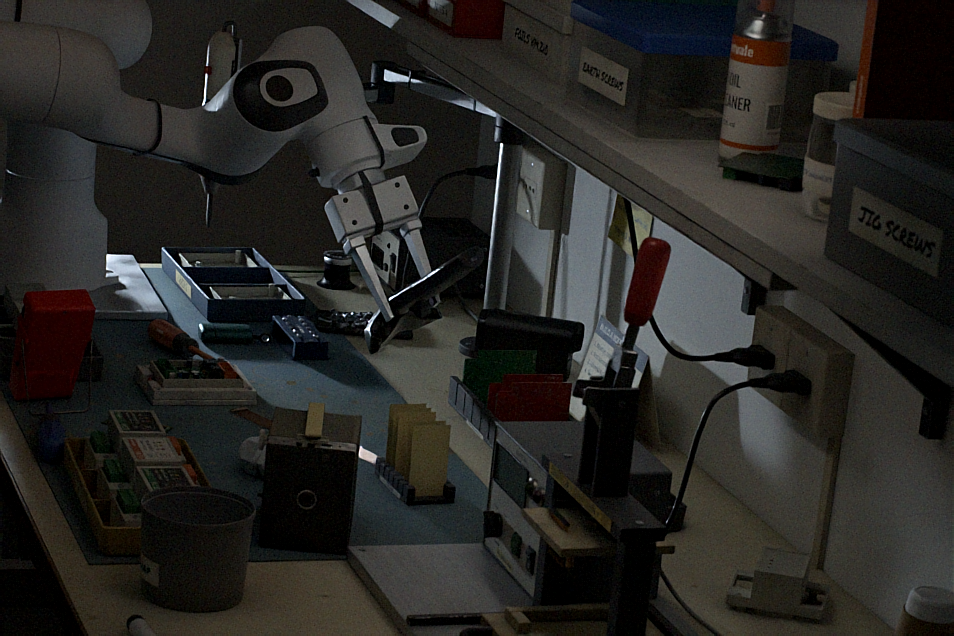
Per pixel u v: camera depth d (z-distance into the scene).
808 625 2.484
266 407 2.961
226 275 3.431
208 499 2.438
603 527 2.302
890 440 2.507
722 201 2.246
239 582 2.388
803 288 2.051
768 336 2.691
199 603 2.365
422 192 4.714
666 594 2.528
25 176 3.250
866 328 1.952
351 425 2.587
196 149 3.084
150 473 2.521
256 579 2.462
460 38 2.918
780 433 2.732
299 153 4.623
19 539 2.892
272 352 3.170
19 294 3.130
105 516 2.549
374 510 2.671
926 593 2.285
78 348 2.876
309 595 2.437
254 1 4.522
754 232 2.146
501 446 2.518
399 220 3.073
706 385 2.907
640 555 2.221
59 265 3.272
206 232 4.609
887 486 2.512
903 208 1.971
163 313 3.250
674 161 2.387
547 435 2.509
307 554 2.532
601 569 2.445
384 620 2.396
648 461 2.462
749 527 2.736
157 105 3.068
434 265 3.470
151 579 2.372
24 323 2.841
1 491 2.709
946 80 2.127
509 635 2.324
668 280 3.007
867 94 2.107
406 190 3.075
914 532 2.461
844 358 2.575
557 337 3.139
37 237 3.261
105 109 2.934
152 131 3.055
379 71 3.369
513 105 2.665
